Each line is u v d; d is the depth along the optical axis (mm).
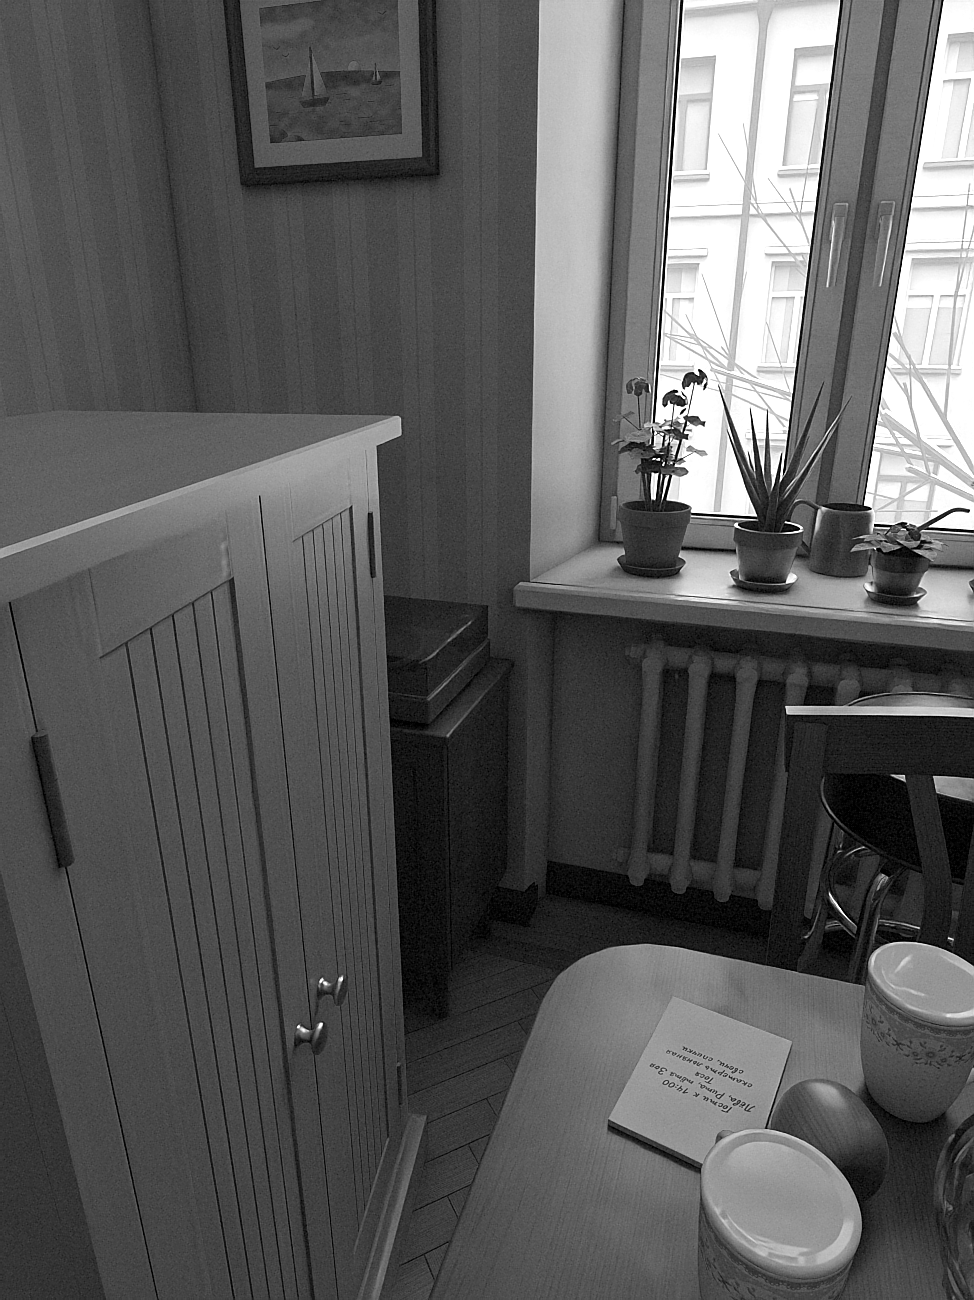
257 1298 788
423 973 1853
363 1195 1153
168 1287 609
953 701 1313
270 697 735
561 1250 550
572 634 1873
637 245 1785
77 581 463
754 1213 458
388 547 1785
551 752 1992
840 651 1705
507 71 1413
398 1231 1253
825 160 1643
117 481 548
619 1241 556
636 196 1755
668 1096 655
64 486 529
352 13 1449
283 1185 841
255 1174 767
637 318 1834
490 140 1457
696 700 1694
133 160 1564
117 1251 539
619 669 1867
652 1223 567
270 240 1638
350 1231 1084
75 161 1441
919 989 616
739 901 1962
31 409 1413
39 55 1352
